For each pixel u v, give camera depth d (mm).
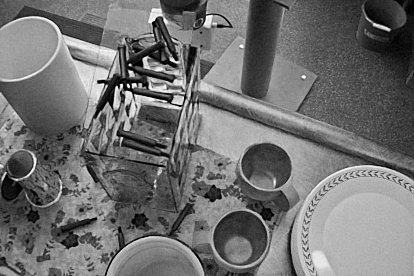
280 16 1381
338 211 649
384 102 1812
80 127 781
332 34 1992
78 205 711
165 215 702
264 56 1549
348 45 1961
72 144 765
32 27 695
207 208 707
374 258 613
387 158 720
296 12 2059
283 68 1879
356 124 1763
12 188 689
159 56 523
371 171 667
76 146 763
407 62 1915
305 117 757
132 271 613
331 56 1930
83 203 713
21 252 672
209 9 2072
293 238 642
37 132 768
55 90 675
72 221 698
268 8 1325
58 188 711
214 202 712
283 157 687
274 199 682
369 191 662
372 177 665
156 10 909
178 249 521
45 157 754
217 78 1857
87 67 851
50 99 682
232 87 1835
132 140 526
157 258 644
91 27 2027
